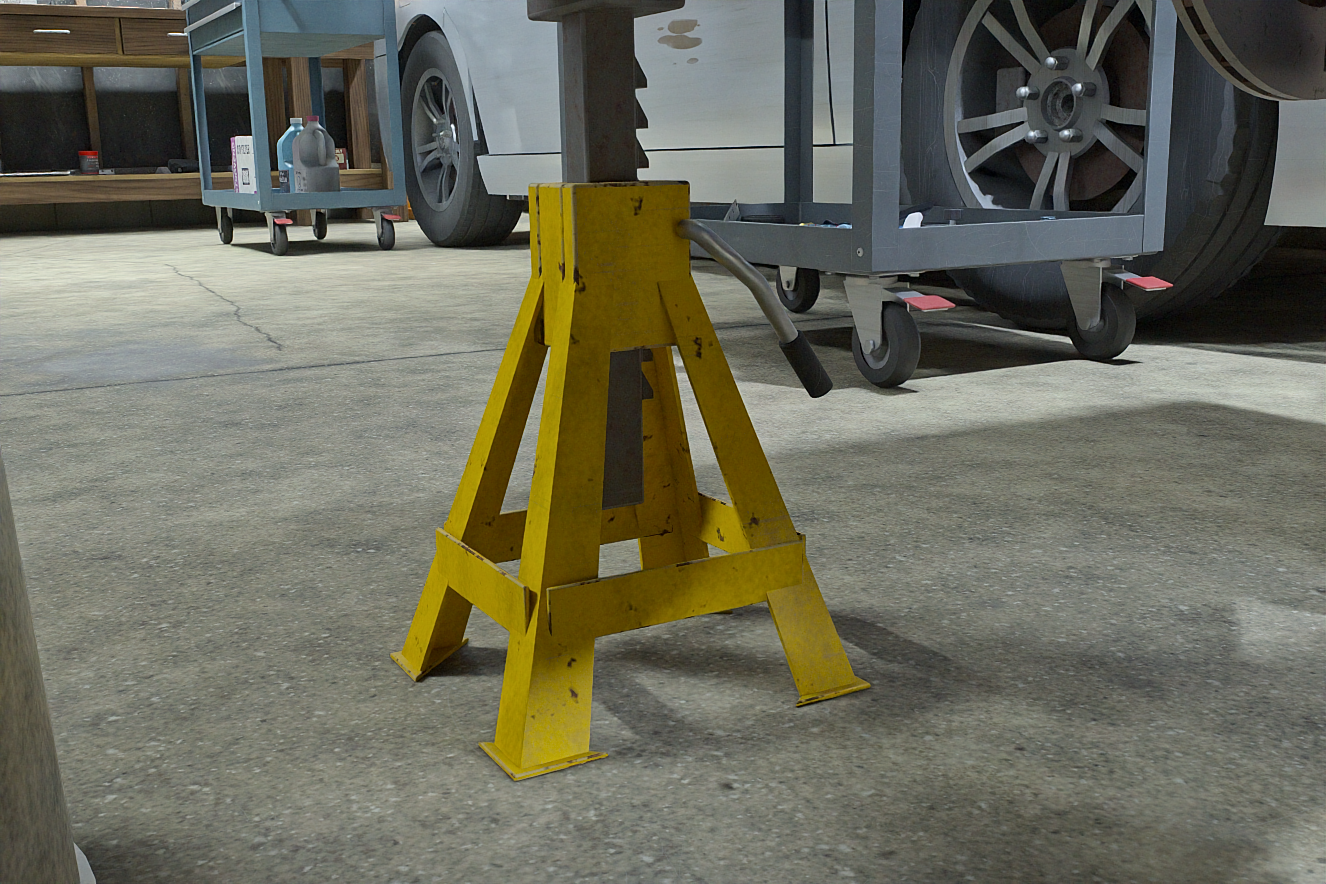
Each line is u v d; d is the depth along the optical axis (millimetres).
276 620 782
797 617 653
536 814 544
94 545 945
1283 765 574
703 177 2763
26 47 5117
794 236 1551
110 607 811
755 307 2346
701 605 628
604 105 619
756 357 1765
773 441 1244
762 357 1764
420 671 691
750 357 1766
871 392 1490
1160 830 521
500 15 3478
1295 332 1902
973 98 2078
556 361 616
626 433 656
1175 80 1696
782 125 2460
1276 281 2622
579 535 602
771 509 652
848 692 659
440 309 2413
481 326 2153
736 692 664
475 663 709
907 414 1360
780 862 503
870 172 1412
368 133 6354
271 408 1464
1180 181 1694
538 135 3402
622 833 527
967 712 635
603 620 603
